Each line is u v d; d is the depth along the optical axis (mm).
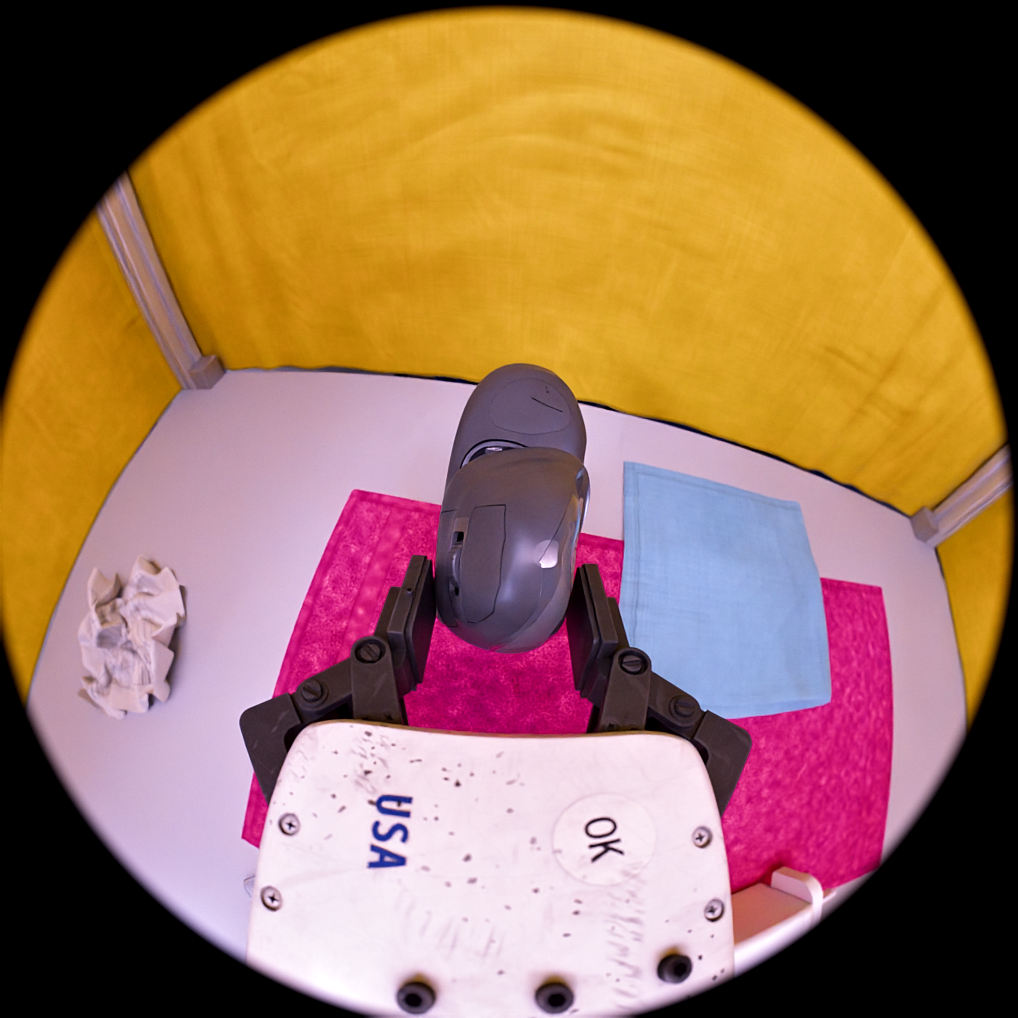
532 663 222
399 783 58
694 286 218
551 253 232
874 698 182
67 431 198
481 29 73
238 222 211
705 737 80
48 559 185
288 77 90
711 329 247
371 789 56
